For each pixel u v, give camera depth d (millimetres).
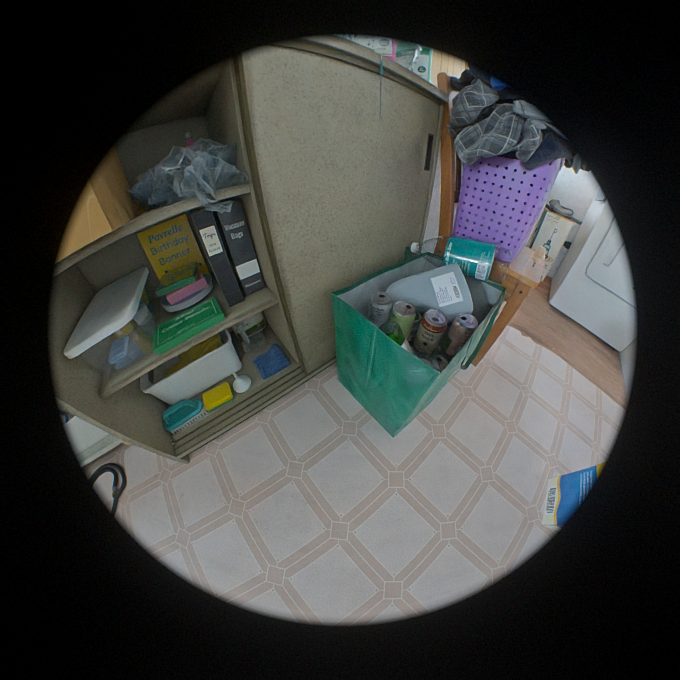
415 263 634
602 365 675
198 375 566
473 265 470
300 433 602
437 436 574
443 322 437
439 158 969
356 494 467
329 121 256
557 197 1054
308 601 256
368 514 426
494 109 275
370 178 386
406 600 249
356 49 170
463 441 551
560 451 449
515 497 391
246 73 142
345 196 379
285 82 177
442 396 678
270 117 205
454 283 455
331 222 398
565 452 441
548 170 288
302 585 287
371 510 433
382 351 398
